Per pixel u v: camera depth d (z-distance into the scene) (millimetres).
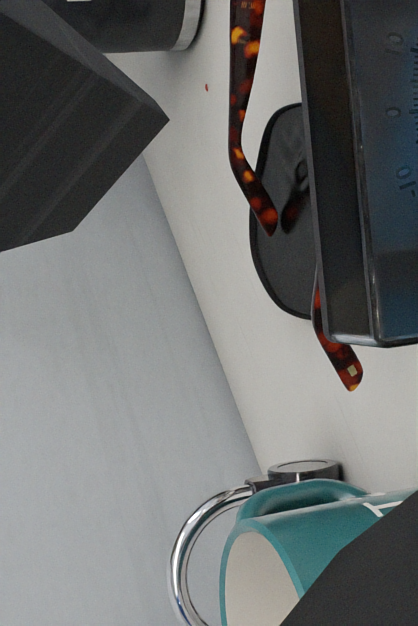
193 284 690
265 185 569
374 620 51
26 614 568
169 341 677
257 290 608
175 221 705
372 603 54
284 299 564
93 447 627
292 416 587
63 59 58
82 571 586
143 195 735
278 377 597
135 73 738
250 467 641
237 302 633
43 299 674
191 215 680
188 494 623
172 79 682
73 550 591
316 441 566
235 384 649
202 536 611
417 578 51
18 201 68
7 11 53
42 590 576
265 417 617
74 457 621
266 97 572
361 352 515
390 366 493
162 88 698
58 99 61
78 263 694
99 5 603
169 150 700
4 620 564
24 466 612
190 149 669
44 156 66
